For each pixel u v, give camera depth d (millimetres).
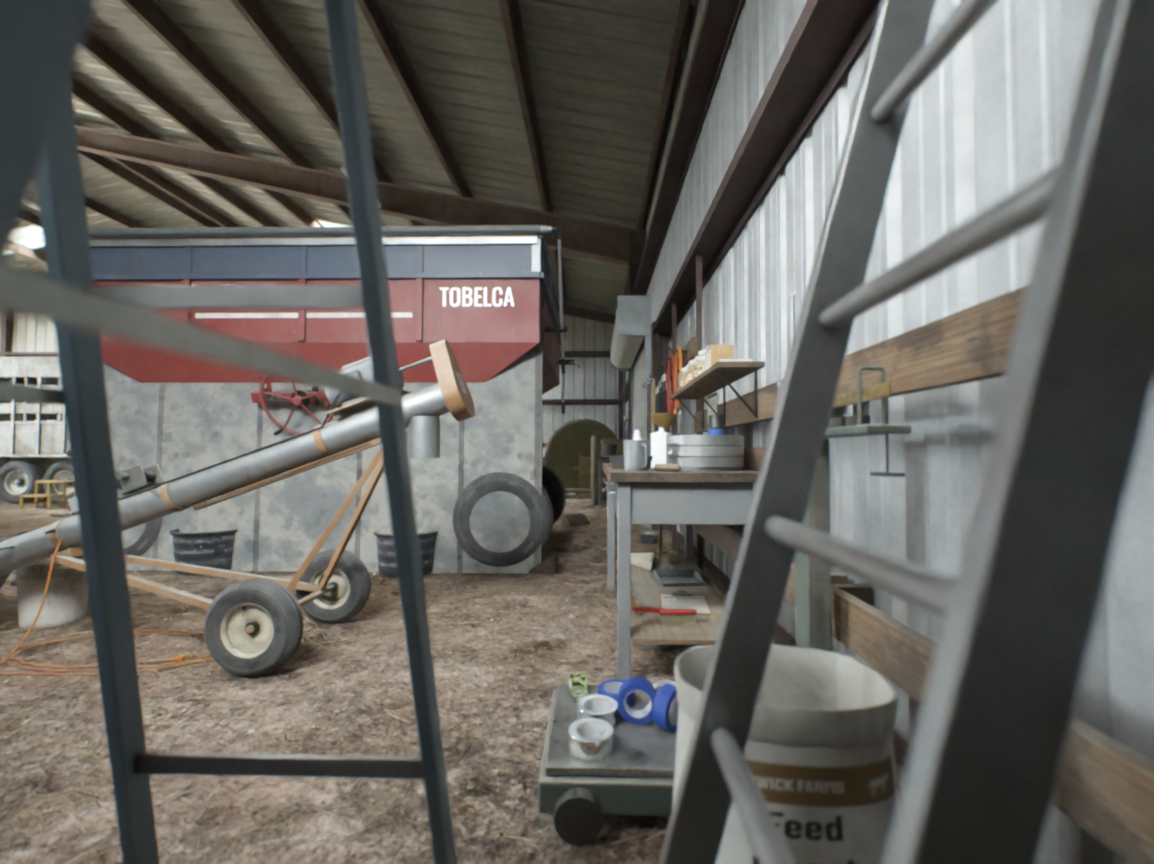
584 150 7401
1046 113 1052
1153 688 845
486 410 4029
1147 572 854
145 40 6875
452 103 6957
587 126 6842
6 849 1202
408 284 3948
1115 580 938
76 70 7947
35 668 2187
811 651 1094
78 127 9341
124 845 789
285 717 1804
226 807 1346
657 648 2451
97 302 262
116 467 4079
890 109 702
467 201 9169
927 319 1426
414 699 731
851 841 828
